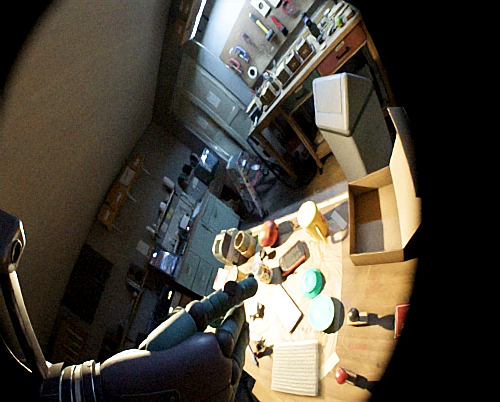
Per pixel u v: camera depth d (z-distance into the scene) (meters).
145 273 2.268
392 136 0.703
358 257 0.285
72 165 1.222
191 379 0.078
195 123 2.791
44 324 1.368
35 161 0.742
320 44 0.809
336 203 0.452
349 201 0.355
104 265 2.191
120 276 2.294
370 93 0.543
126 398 0.066
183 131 2.986
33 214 0.868
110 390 0.067
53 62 0.565
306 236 0.540
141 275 2.235
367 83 0.531
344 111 0.639
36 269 1.054
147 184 2.785
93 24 0.688
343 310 0.305
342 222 0.406
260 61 1.498
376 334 0.197
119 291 2.238
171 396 0.072
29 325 0.053
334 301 0.342
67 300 1.835
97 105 1.221
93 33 0.735
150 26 1.305
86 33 0.681
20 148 0.575
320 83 0.771
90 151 1.449
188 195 3.067
